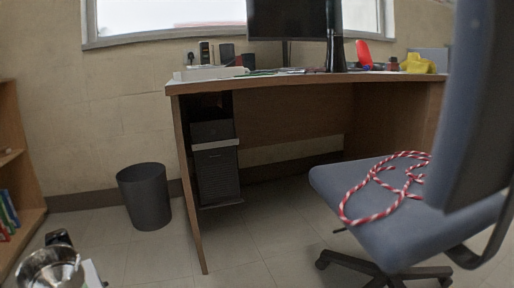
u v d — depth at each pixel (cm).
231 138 98.2
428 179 32.1
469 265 37.8
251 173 166.3
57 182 124.5
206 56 117.4
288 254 101.1
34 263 39.0
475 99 23.8
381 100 138.7
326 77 81.0
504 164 28.9
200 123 92.7
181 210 138.3
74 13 105.6
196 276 89.6
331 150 183.2
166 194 122.6
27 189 112.9
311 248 103.7
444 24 194.9
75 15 106.2
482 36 20.8
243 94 138.3
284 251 103.2
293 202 142.9
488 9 18.9
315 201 142.3
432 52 154.0
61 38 106.6
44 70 107.3
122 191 110.2
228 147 98.8
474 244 86.3
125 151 135.7
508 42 20.1
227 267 94.8
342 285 81.4
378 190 59.7
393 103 129.8
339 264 83.4
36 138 114.1
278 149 168.3
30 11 94.5
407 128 122.4
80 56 113.5
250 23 122.0
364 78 86.3
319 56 160.5
